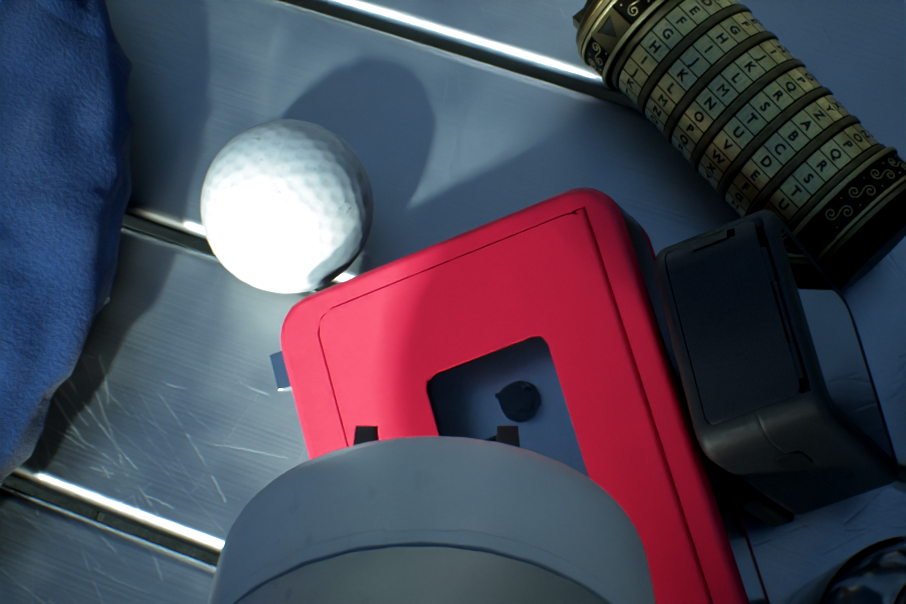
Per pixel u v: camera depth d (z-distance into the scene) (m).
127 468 0.381
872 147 0.374
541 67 0.422
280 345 0.392
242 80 0.416
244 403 0.387
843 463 0.338
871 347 0.396
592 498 0.258
